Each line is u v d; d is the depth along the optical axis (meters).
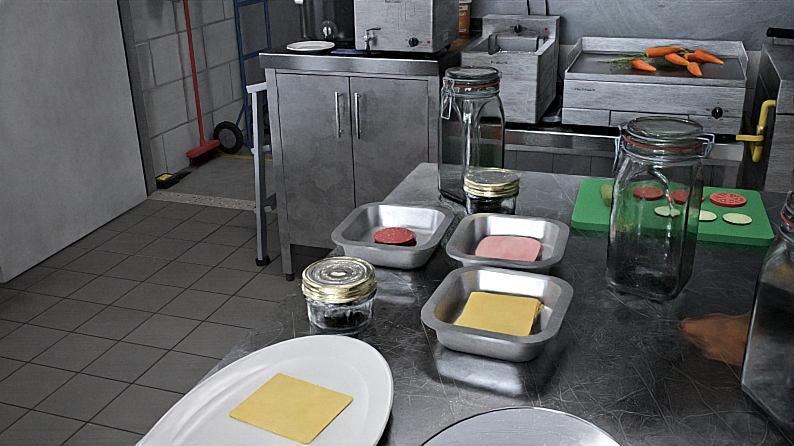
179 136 4.340
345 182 2.805
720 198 1.301
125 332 2.716
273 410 0.795
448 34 2.631
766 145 2.373
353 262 0.975
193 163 4.501
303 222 2.928
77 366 2.519
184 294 2.974
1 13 2.946
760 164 2.465
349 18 2.782
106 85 3.565
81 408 2.306
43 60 3.175
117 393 2.374
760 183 2.415
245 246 3.385
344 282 0.923
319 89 2.703
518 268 1.047
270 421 0.778
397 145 2.683
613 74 2.466
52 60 3.224
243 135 5.003
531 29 2.790
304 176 2.853
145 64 3.994
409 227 1.241
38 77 3.158
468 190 1.253
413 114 2.621
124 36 3.707
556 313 0.906
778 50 2.643
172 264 3.229
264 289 2.998
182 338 2.670
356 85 2.652
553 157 3.191
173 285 3.048
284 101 2.766
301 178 2.860
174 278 3.106
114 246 3.417
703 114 2.420
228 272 3.146
